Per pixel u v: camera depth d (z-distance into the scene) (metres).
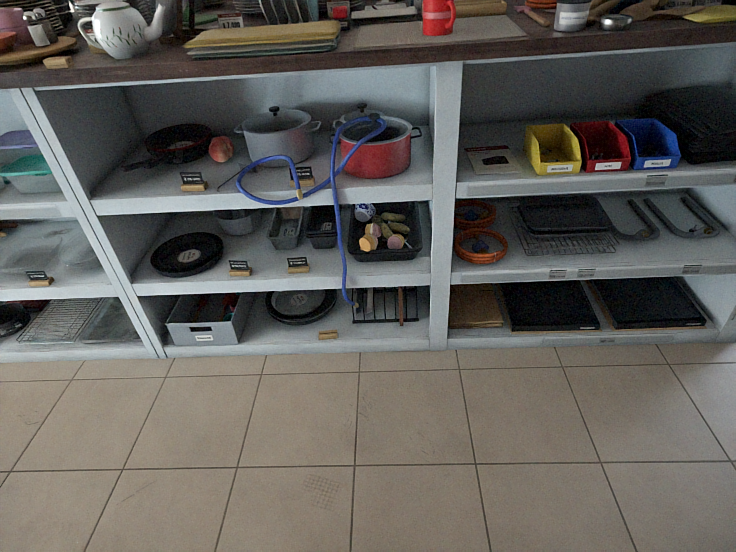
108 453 1.640
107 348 1.964
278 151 1.581
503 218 1.922
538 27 1.246
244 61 1.196
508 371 1.808
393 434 1.624
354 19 1.455
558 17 1.178
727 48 1.647
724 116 1.412
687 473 1.451
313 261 1.770
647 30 1.136
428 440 1.597
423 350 1.922
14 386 1.917
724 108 1.448
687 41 1.146
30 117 1.342
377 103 1.790
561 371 1.792
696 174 1.408
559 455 1.523
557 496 1.420
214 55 1.210
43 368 1.986
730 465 1.462
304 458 1.574
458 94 1.274
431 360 1.878
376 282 1.699
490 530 1.356
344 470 1.531
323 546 1.351
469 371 1.821
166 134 1.797
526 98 1.767
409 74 1.722
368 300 1.889
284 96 1.781
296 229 1.959
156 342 1.920
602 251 1.697
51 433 1.723
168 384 1.870
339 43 1.256
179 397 1.814
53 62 1.222
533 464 1.505
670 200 1.946
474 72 1.713
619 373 1.767
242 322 1.986
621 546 1.301
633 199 1.972
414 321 1.968
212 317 2.068
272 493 1.486
